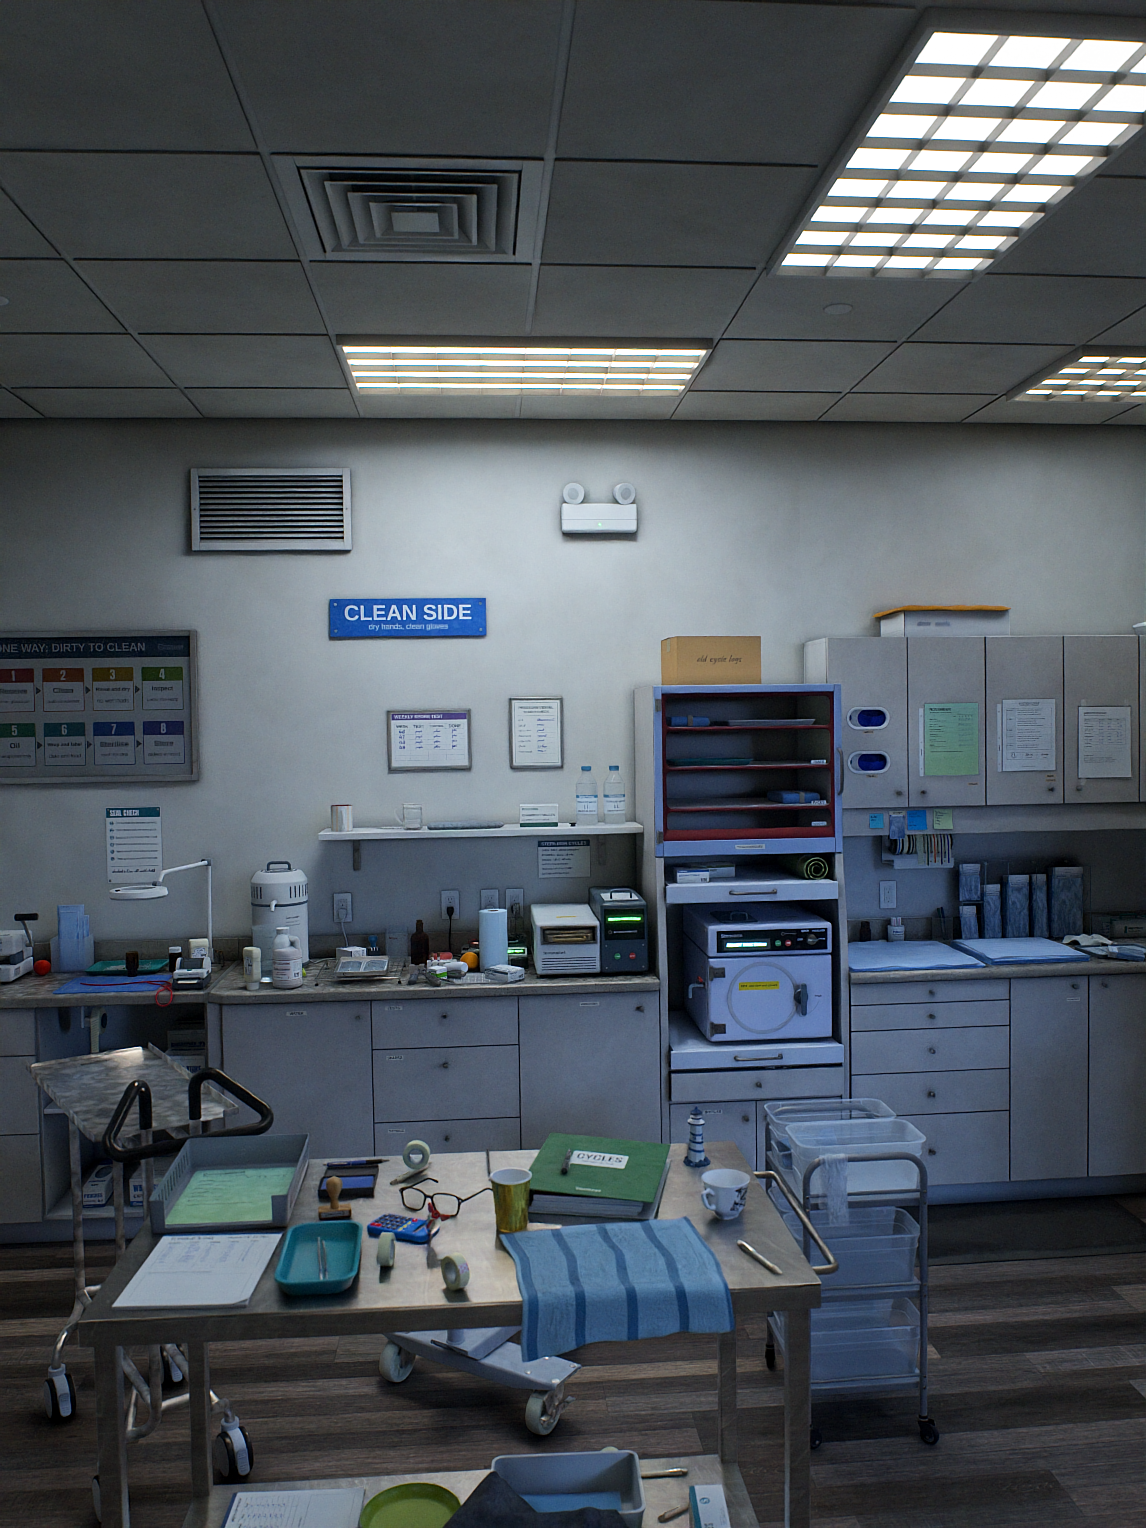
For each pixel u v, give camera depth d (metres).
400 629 4.865
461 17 2.087
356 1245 2.108
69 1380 3.210
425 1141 4.323
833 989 4.540
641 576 4.955
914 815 4.755
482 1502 2.384
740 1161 2.571
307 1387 3.354
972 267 3.289
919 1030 4.465
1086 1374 3.348
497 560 4.904
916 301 3.559
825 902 4.628
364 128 2.475
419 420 4.861
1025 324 3.776
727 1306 1.977
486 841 4.933
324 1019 4.280
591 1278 2.025
